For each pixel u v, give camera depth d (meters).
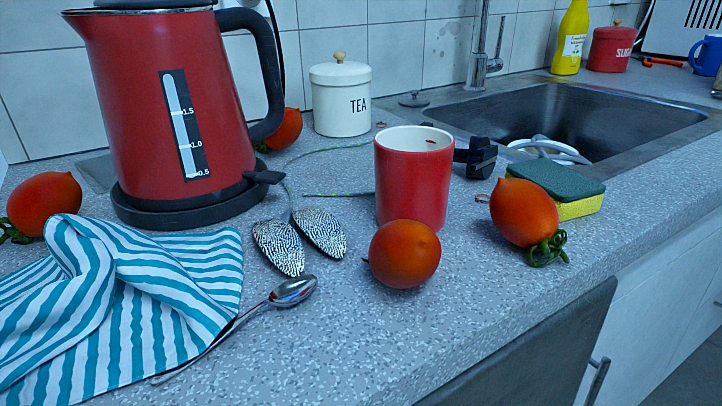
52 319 0.289
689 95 0.885
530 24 1.073
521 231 0.363
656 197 0.482
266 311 0.325
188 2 0.378
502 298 0.334
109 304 0.313
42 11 0.547
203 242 0.408
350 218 0.450
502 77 1.072
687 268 0.746
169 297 0.301
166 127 0.397
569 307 0.402
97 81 0.391
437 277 0.359
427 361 0.281
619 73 1.094
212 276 0.357
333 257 0.387
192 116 0.403
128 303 0.331
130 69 0.373
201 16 0.393
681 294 0.806
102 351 0.289
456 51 0.972
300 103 0.806
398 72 0.905
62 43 0.572
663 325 0.831
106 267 0.302
